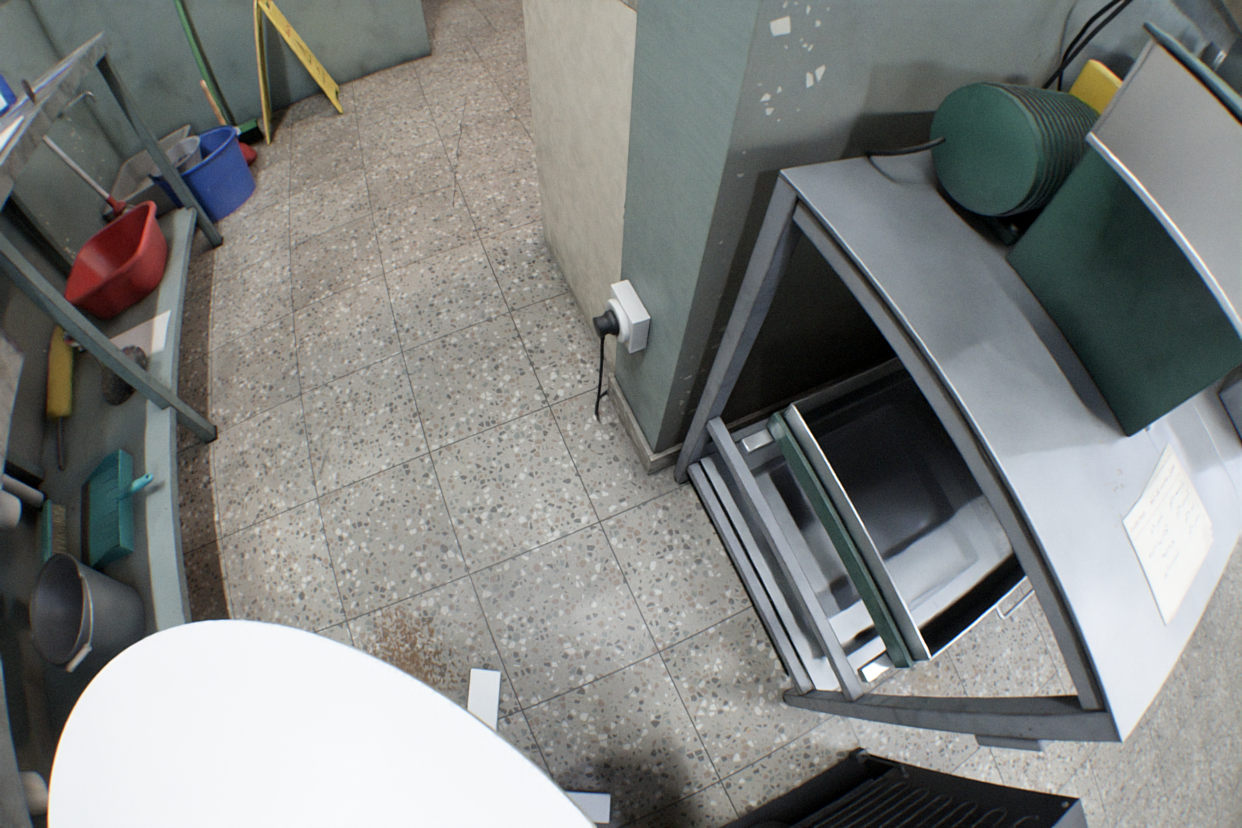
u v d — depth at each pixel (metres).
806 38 0.329
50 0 0.689
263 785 0.261
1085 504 0.298
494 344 1.274
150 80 1.297
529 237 1.433
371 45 1.775
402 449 1.148
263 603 0.974
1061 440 0.320
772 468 1.020
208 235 1.366
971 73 0.410
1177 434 0.332
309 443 1.142
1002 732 0.356
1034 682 0.946
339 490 1.098
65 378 0.921
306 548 1.036
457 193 1.514
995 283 0.385
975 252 0.399
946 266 0.387
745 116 0.389
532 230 1.446
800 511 0.986
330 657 0.307
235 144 1.356
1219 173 0.130
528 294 1.344
